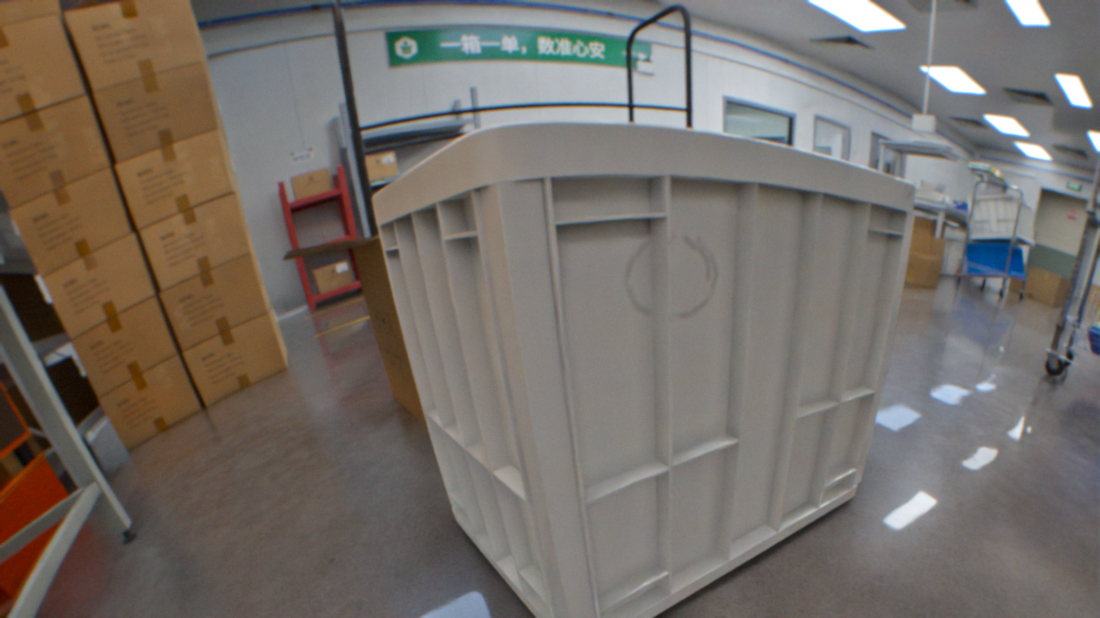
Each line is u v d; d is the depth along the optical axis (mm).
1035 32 1889
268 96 1933
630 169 217
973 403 1004
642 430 379
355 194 2732
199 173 880
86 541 787
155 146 715
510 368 284
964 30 2319
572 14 2659
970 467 764
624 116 3790
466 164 190
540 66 2973
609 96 3538
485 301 298
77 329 884
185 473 958
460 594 562
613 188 237
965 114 4965
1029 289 3578
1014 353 1485
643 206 256
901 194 349
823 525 634
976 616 511
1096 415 1074
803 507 611
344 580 592
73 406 1064
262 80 1808
